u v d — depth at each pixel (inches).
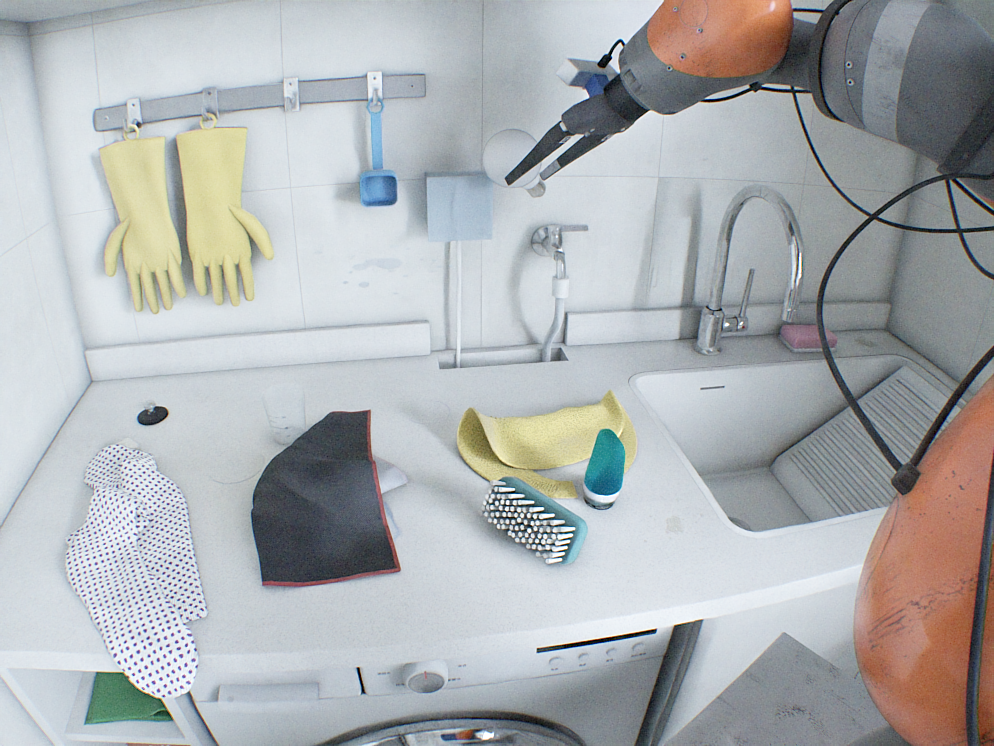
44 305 33.94
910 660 8.27
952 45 15.89
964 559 8.07
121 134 33.93
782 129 40.90
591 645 29.02
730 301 46.98
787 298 34.33
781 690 23.21
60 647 21.43
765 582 26.00
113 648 21.50
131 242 35.72
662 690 33.29
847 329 49.34
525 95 37.49
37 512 28.43
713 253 44.81
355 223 39.67
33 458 31.61
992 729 7.09
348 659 23.34
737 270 45.79
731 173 42.01
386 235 40.40
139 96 33.08
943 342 43.33
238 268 39.64
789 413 45.92
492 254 42.23
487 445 34.73
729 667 31.20
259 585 25.67
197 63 32.96
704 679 31.30
